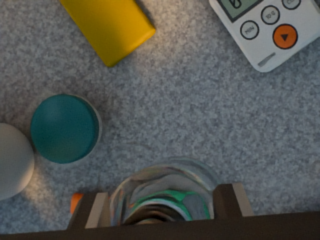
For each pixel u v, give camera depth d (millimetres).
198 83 602
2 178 561
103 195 205
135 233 142
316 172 586
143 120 610
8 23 630
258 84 593
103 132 616
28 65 627
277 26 573
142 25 595
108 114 615
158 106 608
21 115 629
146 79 609
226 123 598
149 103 609
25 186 626
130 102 612
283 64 590
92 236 142
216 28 599
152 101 609
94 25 602
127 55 612
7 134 594
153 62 608
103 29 601
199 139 602
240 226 142
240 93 596
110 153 615
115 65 614
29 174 618
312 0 570
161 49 607
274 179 592
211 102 600
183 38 604
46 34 624
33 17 626
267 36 575
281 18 573
